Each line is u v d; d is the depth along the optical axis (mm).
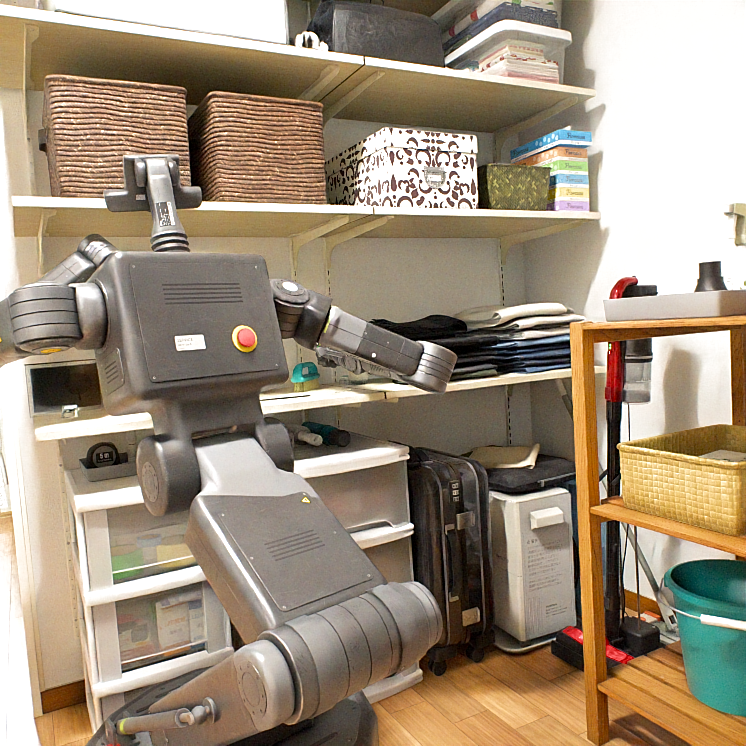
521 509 1890
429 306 2265
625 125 1999
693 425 1887
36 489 1731
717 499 1222
